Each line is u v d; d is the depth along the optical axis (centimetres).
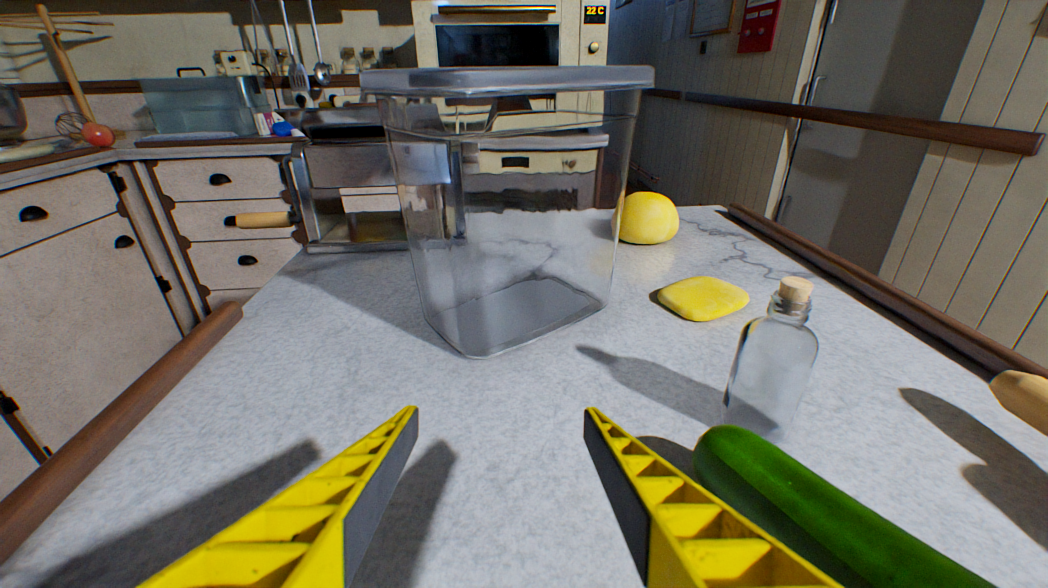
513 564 19.6
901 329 36.6
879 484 23.1
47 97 171.5
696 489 10.9
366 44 186.6
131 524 21.5
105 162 133.7
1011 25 120.7
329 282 46.4
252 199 152.2
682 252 52.6
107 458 25.3
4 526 19.6
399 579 19.1
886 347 34.3
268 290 44.9
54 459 22.8
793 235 51.8
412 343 35.8
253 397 30.1
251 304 42.2
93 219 131.7
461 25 148.2
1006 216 125.0
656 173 397.5
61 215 121.7
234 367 33.2
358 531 10.0
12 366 107.2
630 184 466.1
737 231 59.1
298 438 26.6
